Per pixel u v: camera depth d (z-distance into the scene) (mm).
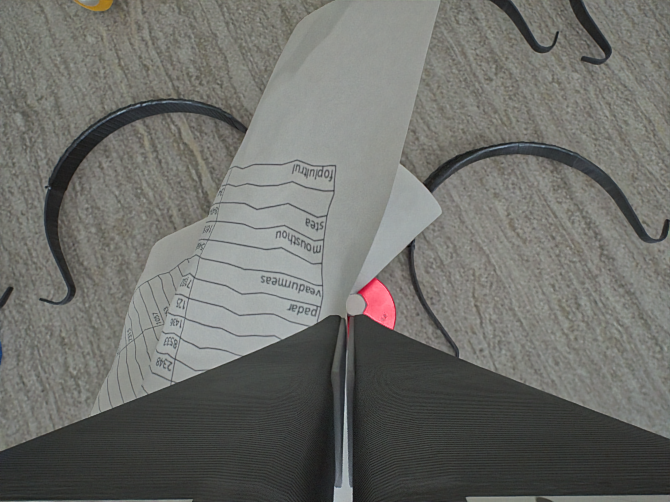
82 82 289
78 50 294
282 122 126
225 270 127
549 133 279
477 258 263
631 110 282
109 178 275
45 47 295
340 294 107
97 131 271
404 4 106
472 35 295
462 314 256
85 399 247
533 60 291
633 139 278
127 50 294
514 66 290
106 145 279
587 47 292
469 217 268
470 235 266
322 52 122
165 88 288
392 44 105
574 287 259
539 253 263
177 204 271
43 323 256
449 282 260
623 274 260
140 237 267
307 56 126
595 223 267
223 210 134
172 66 291
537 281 259
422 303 249
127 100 286
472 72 289
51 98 287
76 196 272
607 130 280
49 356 252
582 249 263
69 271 258
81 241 266
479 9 299
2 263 264
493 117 282
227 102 285
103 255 264
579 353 250
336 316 108
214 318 126
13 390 248
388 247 202
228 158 277
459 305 257
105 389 225
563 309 256
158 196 272
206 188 273
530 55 291
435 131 280
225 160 277
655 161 275
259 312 122
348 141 108
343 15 120
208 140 280
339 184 108
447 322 255
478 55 292
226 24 298
